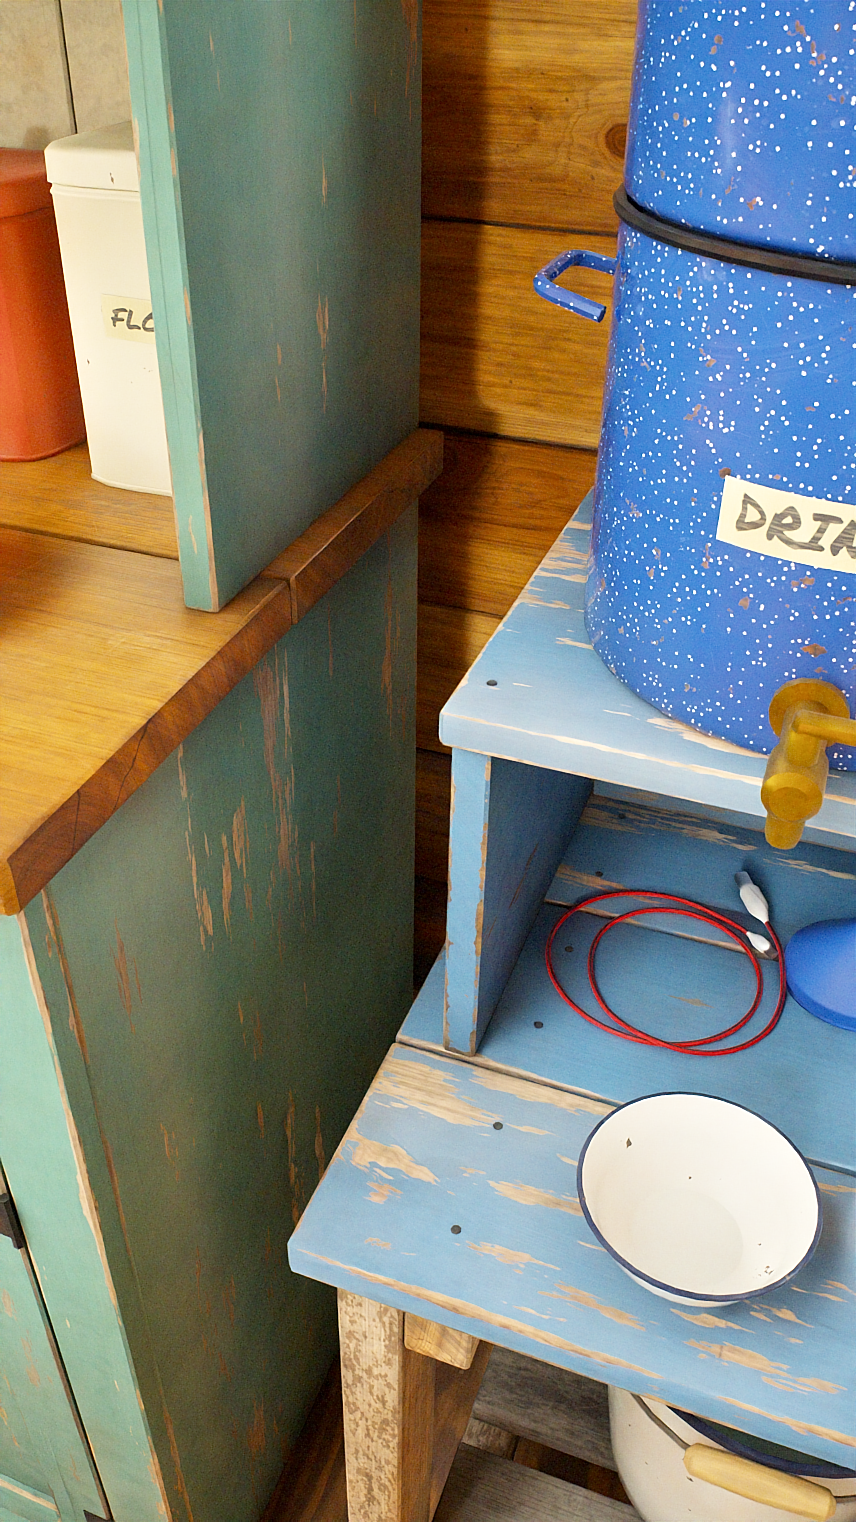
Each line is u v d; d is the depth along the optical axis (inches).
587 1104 27.19
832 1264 23.94
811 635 20.00
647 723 22.70
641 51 18.92
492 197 34.92
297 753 29.87
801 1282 23.62
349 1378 27.63
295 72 22.58
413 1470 31.18
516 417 38.27
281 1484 42.57
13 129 32.12
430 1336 25.40
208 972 27.68
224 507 23.69
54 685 22.17
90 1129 23.96
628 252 20.32
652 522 21.20
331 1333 45.09
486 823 24.31
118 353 27.50
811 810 18.59
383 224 27.89
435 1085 27.61
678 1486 32.17
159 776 23.56
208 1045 28.56
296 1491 42.38
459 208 35.43
